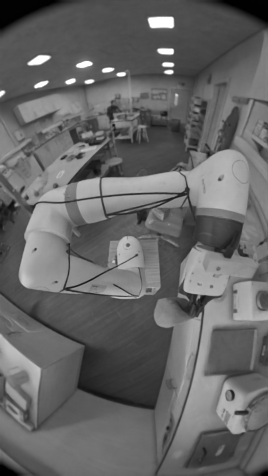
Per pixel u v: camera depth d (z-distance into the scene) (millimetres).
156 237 1778
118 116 2820
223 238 184
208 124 2087
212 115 1853
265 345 393
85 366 1036
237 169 151
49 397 436
